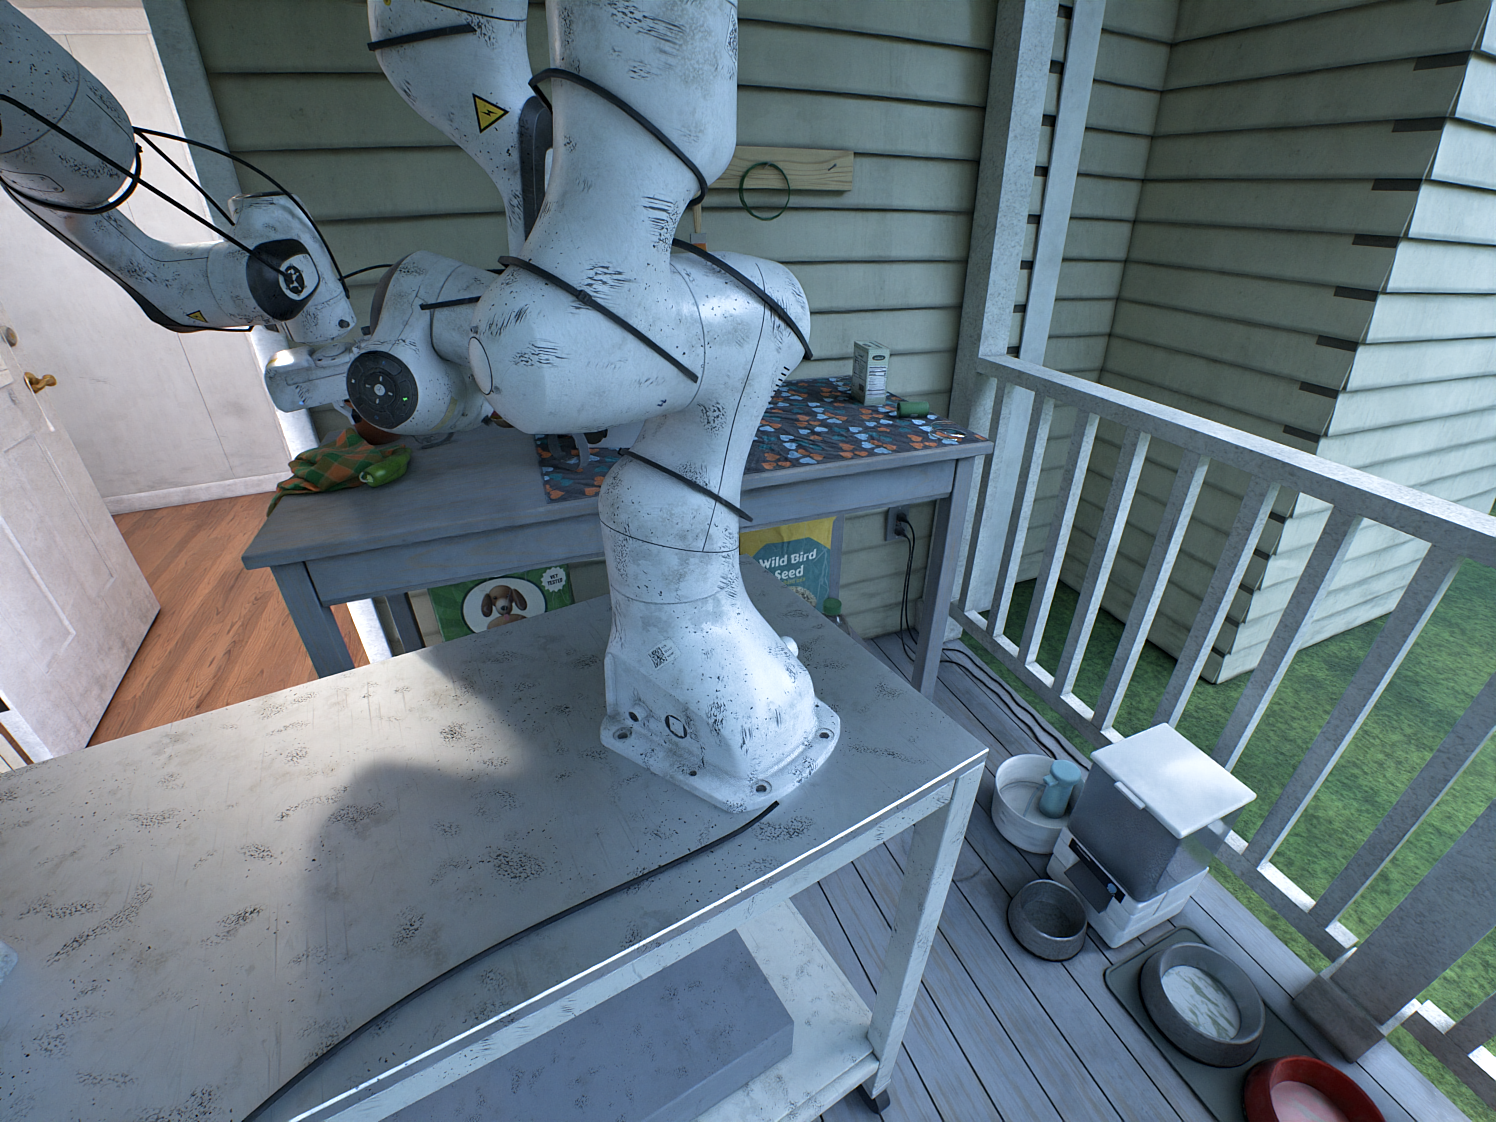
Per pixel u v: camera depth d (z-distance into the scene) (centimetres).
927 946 69.9
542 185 49.5
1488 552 72.9
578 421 38.7
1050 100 142.9
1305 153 135.1
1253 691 108.8
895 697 60.0
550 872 43.6
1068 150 149.4
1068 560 233.5
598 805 48.9
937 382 169.5
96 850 43.4
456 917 40.4
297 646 199.9
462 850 44.9
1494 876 76.5
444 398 58.7
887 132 133.8
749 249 135.4
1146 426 117.7
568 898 41.9
